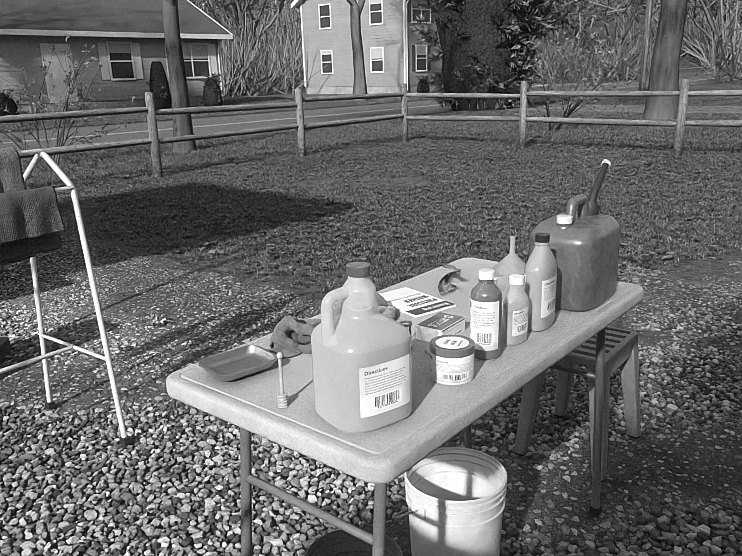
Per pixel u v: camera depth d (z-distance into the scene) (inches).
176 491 95.48
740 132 525.14
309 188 345.83
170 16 485.86
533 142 513.52
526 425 99.28
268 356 60.32
